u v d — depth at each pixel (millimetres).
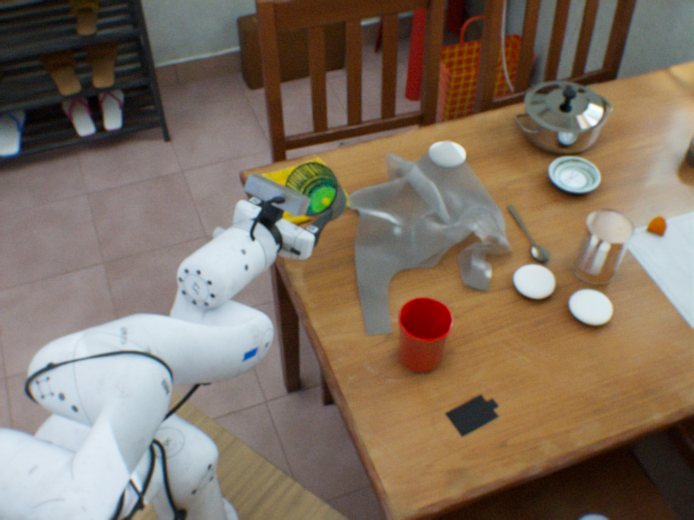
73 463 695
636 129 1598
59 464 700
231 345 937
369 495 1861
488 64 1828
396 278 1330
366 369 1212
